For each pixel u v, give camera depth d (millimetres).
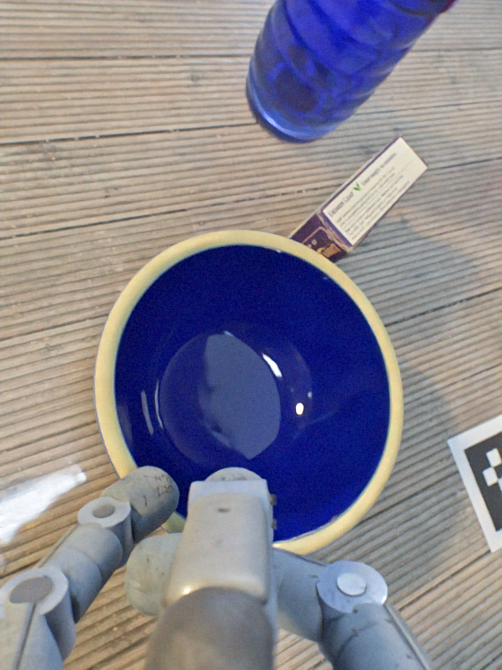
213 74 358
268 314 292
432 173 416
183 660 69
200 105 347
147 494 173
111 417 207
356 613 124
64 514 254
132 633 252
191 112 343
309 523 236
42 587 134
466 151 438
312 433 286
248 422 288
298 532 230
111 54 331
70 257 287
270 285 280
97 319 284
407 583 314
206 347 289
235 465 277
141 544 148
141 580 140
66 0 329
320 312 283
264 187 350
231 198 337
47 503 252
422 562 322
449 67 459
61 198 294
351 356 281
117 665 246
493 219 429
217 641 69
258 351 300
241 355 296
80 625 244
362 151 393
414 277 380
